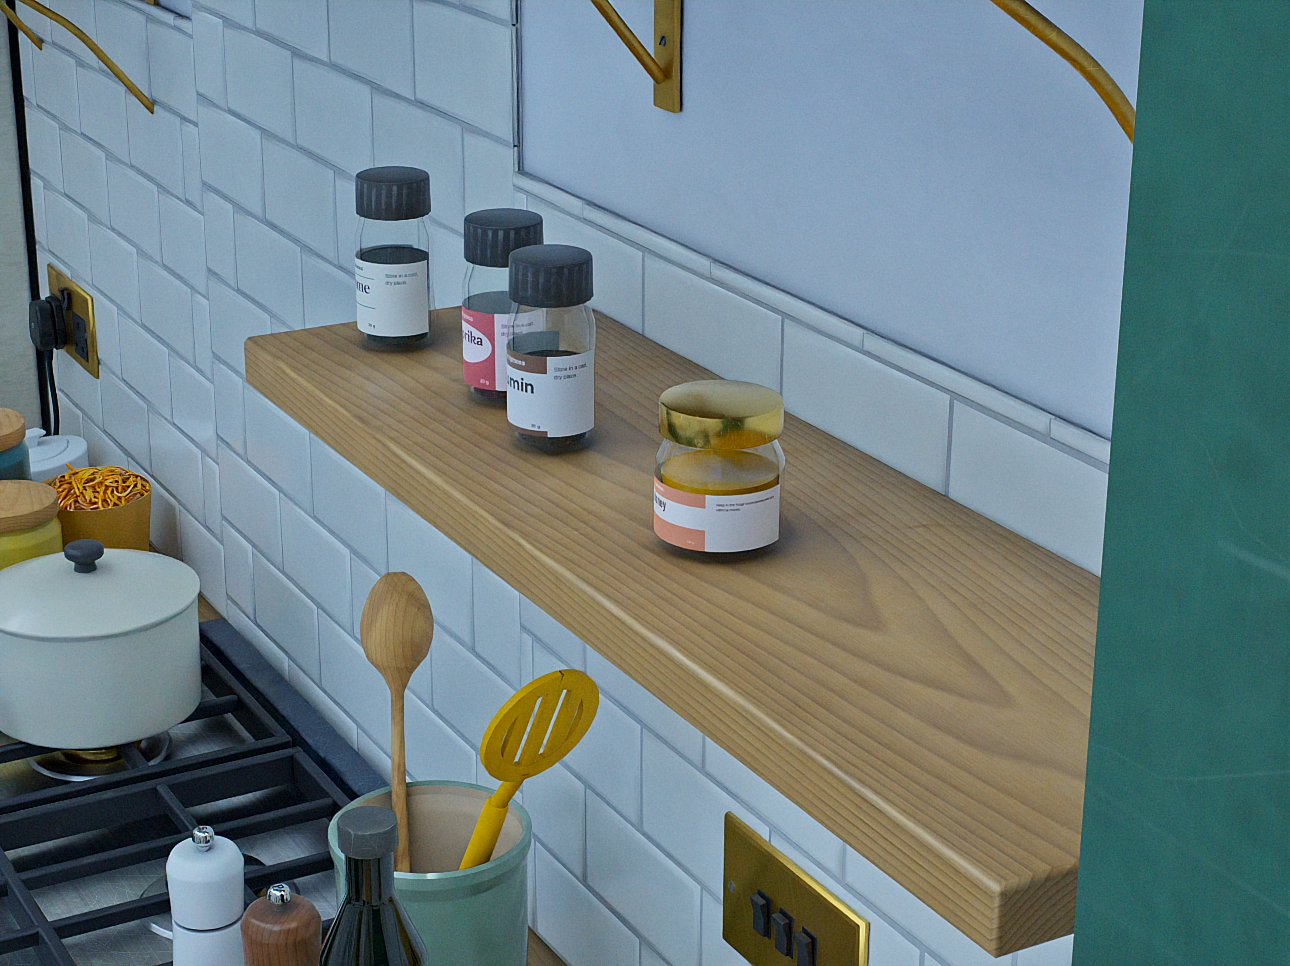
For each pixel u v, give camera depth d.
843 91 1.236
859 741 0.945
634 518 1.164
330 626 2.011
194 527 2.293
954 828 0.880
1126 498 0.172
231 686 2.072
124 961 1.739
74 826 1.881
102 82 2.312
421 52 1.659
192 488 2.277
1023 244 1.128
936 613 1.061
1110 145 1.062
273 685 2.088
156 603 1.962
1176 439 0.166
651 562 1.113
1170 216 0.163
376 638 1.581
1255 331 0.157
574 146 1.505
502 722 1.444
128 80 2.169
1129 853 0.178
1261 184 0.155
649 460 1.240
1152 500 0.169
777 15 1.278
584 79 1.478
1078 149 1.082
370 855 1.331
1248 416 0.159
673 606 1.066
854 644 1.030
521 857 1.544
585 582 1.091
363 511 1.900
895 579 1.096
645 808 1.553
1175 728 0.171
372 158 1.770
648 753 1.536
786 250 1.309
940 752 0.936
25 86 2.550
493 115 1.578
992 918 0.847
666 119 1.399
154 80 2.173
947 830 0.879
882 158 1.216
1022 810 0.893
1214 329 0.161
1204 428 0.163
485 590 1.718
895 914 1.309
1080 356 1.105
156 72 2.164
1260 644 0.162
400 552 1.847
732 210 1.352
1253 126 0.154
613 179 1.467
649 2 1.393
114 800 1.891
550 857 1.700
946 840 0.872
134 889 1.833
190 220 2.152
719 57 1.336
